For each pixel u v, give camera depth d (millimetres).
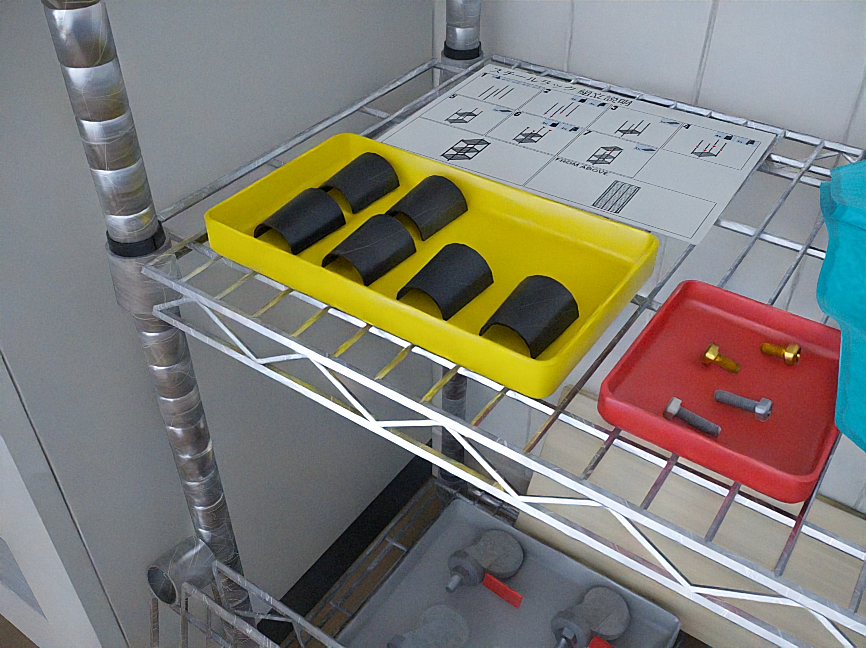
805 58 553
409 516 1021
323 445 812
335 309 402
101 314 523
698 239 441
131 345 554
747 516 750
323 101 625
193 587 553
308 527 848
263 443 725
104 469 575
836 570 716
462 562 809
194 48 507
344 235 441
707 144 523
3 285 458
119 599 640
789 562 735
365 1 623
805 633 732
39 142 445
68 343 510
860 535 706
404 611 808
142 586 658
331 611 841
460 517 892
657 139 528
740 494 316
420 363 923
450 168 458
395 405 910
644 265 393
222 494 572
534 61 672
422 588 827
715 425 327
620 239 418
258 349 670
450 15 613
